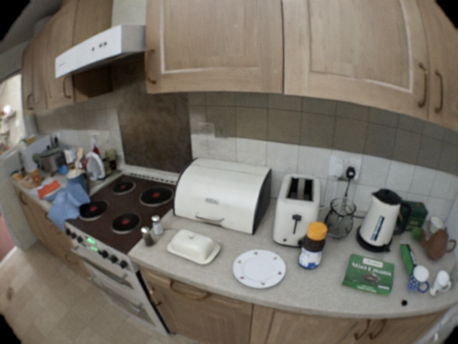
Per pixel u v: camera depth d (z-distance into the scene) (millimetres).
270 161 1124
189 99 1128
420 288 555
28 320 951
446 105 444
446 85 415
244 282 712
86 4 789
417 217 813
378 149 899
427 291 526
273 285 711
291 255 831
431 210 879
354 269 688
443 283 480
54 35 860
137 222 1016
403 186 911
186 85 754
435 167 794
